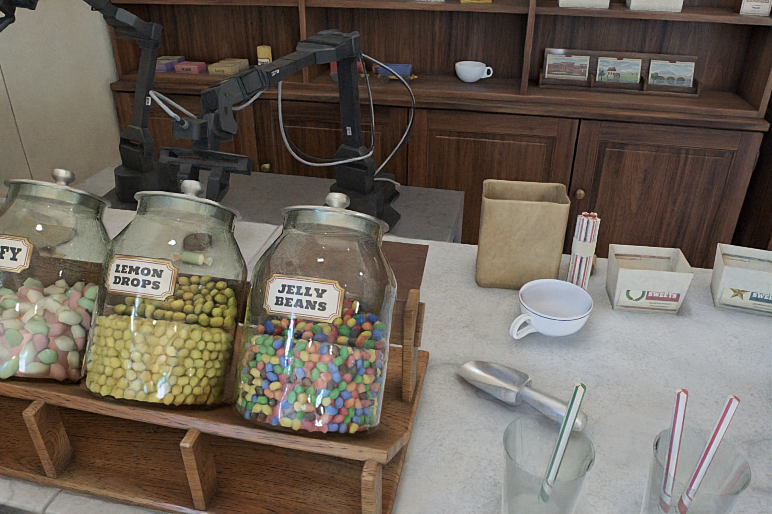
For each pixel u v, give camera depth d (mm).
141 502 570
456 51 2142
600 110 1854
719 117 1804
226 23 2267
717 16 1714
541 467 623
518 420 683
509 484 604
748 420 681
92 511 570
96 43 2089
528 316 795
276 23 2228
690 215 1954
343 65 1273
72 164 2040
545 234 878
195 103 2136
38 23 1818
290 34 2237
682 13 1737
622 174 1939
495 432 667
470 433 666
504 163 2005
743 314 872
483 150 1999
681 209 1951
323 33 1232
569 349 799
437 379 745
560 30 2036
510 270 915
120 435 642
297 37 2237
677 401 511
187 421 537
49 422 572
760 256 895
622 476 612
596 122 1877
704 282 951
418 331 657
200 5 2255
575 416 525
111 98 2205
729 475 611
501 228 883
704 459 527
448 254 1030
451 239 1448
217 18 2265
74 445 628
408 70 2035
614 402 709
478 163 2024
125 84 2146
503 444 651
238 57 2322
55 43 1898
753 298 858
